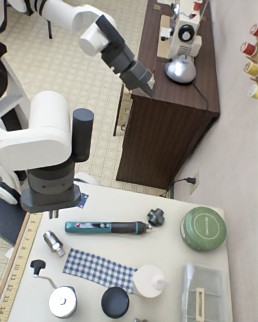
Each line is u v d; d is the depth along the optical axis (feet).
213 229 2.540
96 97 6.911
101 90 7.083
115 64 2.648
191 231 2.499
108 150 6.059
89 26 2.741
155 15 4.785
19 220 4.330
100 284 2.302
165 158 4.750
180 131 4.096
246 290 2.335
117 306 1.928
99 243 2.494
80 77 7.223
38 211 1.745
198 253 2.599
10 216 4.341
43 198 1.674
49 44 7.768
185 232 2.531
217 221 2.593
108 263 2.408
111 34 2.450
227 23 4.214
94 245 2.477
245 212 2.600
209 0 5.469
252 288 2.256
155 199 2.844
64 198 1.744
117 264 2.416
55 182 1.502
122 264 2.423
